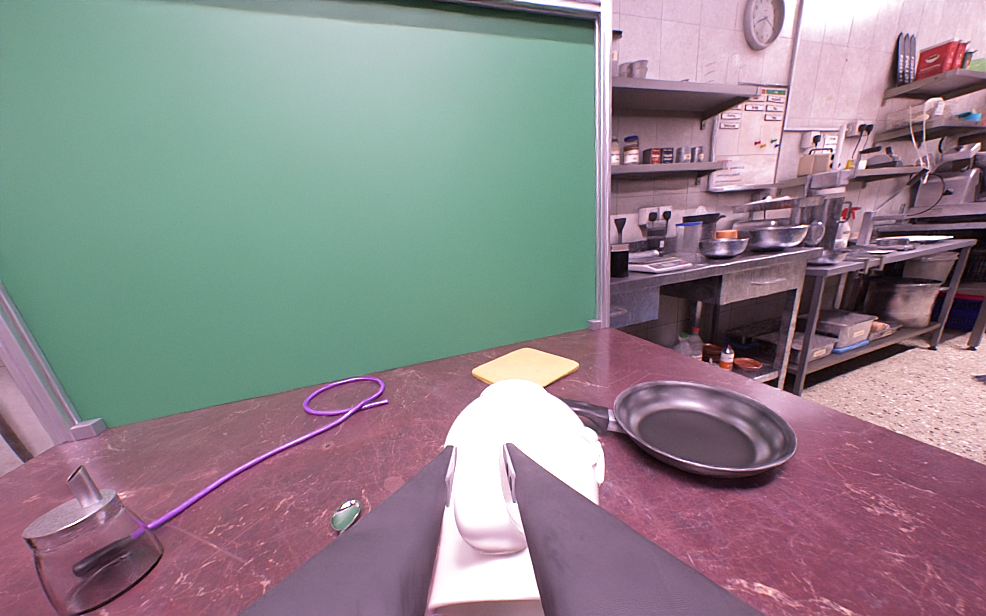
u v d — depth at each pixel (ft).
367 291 2.338
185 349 2.061
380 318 2.417
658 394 1.657
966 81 6.874
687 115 5.424
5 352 1.720
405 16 1.998
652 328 6.437
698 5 5.012
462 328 2.658
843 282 8.356
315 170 2.047
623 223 5.065
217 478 1.451
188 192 1.871
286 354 2.266
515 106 2.350
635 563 0.175
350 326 2.361
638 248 5.636
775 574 0.847
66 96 1.623
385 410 1.908
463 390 2.063
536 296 2.812
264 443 1.692
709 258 4.521
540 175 2.545
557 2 2.177
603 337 2.784
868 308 7.157
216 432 1.852
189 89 1.763
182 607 0.914
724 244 4.202
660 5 4.804
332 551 0.195
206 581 0.982
